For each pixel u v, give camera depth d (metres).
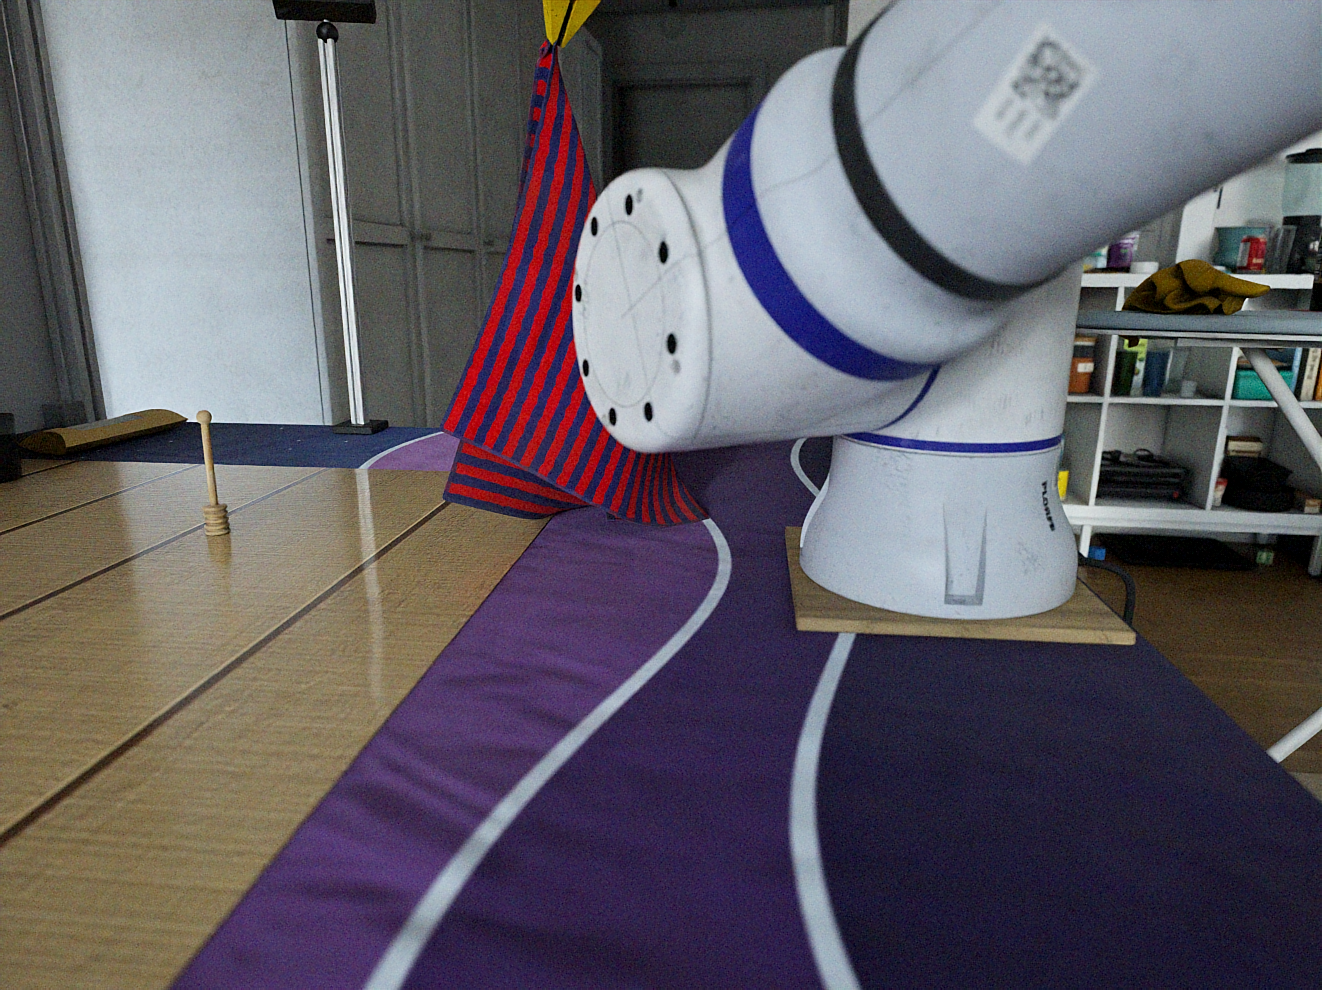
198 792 0.386
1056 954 0.298
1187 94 0.252
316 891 0.326
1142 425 3.079
